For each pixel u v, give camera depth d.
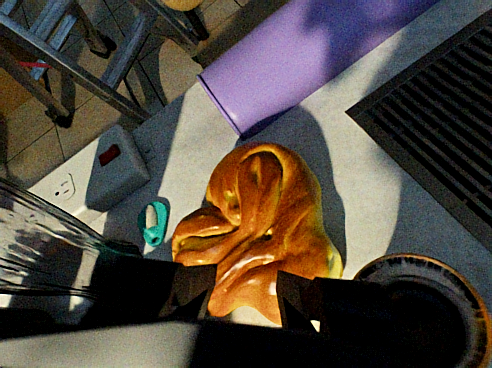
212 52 0.875
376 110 0.331
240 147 0.322
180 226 0.313
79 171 0.419
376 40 0.352
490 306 0.240
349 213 0.302
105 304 0.105
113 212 0.411
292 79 0.348
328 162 0.329
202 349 0.072
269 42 0.351
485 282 0.246
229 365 0.072
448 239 0.265
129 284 0.113
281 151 0.305
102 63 1.965
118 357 0.073
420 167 0.293
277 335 0.071
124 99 1.354
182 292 0.126
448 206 0.273
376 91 0.338
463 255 0.257
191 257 0.297
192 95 0.440
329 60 0.347
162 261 0.120
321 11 0.340
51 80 2.104
